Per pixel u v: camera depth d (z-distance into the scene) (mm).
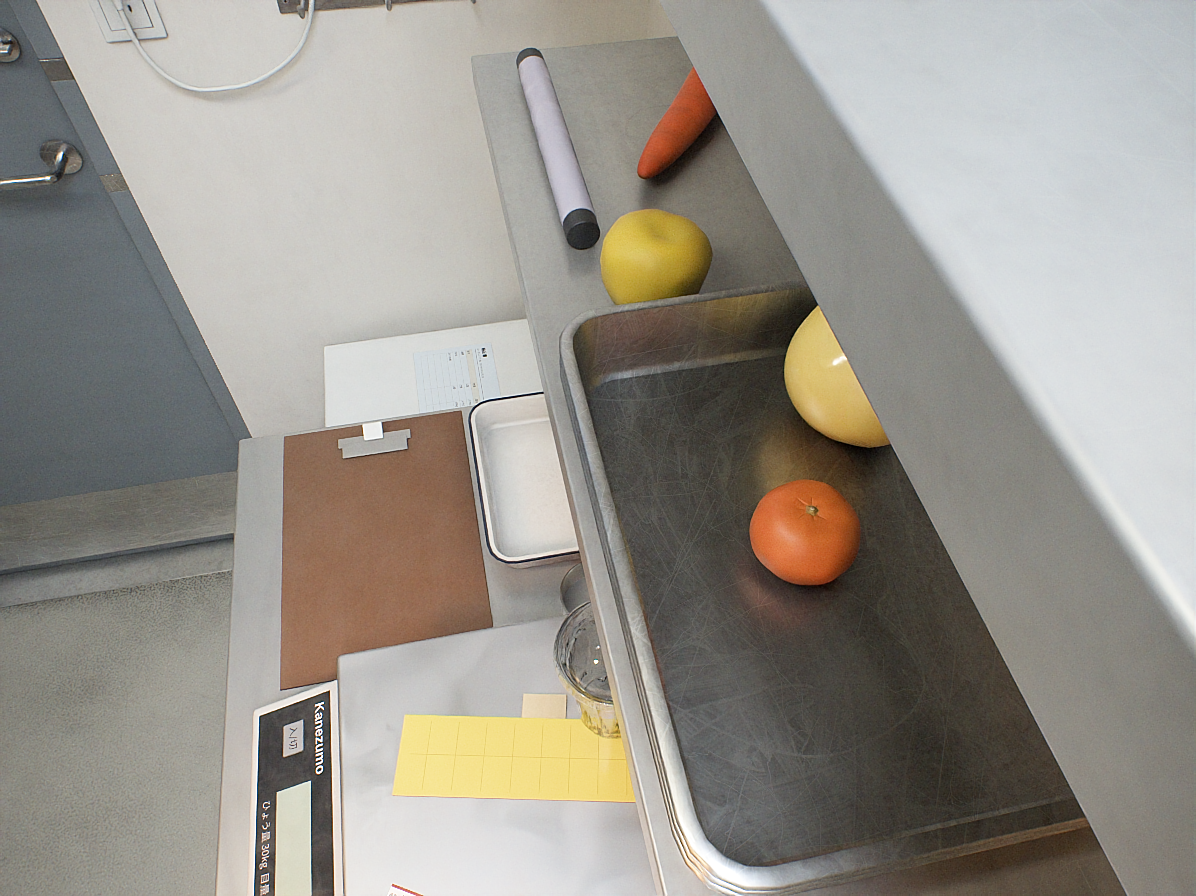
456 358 1412
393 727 771
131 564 1950
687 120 652
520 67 713
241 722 874
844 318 105
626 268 519
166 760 1687
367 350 1423
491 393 1367
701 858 307
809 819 357
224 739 864
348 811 727
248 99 1115
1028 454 74
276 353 1465
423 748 757
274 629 936
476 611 947
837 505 408
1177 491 66
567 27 1124
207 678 1789
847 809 359
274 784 793
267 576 975
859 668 397
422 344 1432
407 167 1238
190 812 1629
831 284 107
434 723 770
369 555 989
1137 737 66
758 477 462
